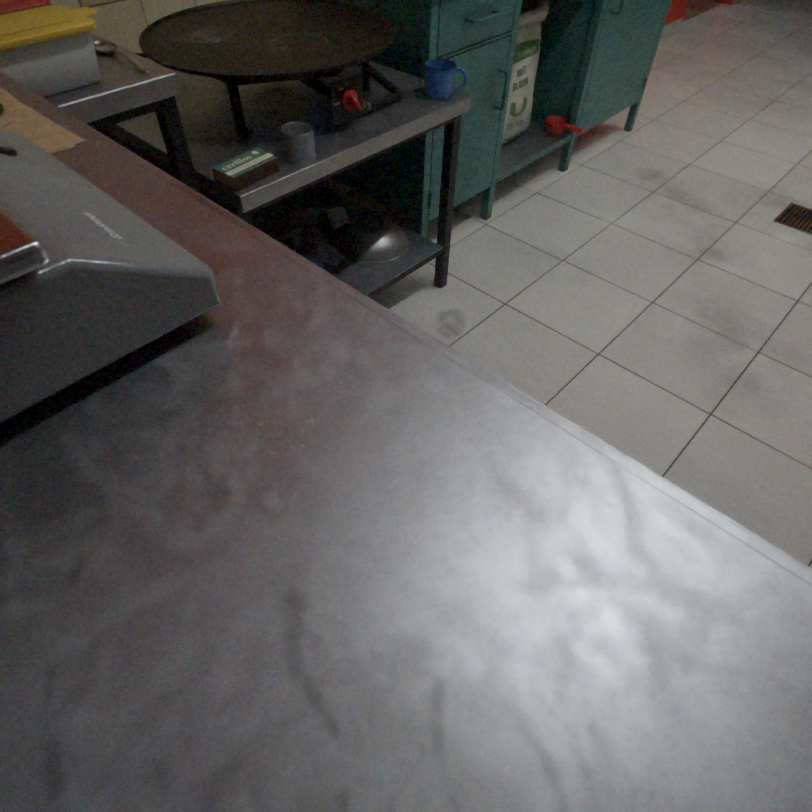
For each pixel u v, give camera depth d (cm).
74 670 23.9
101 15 139.4
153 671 23.9
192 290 35.5
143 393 34.5
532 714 22.9
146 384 35.0
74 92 92.1
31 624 25.1
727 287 191.6
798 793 21.2
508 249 205.6
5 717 22.7
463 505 29.4
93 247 31.7
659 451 145.0
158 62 117.4
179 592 26.2
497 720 22.8
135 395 34.3
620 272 196.7
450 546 27.8
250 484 30.2
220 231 46.6
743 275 196.1
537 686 23.6
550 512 29.2
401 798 21.0
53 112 62.2
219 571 26.9
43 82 88.9
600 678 23.8
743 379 162.5
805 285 192.6
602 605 25.9
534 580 26.7
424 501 29.5
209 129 130.2
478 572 27.0
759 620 25.5
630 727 22.6
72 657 24.2
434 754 22.0
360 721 22.7
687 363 166.7
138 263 32.3
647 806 20.9
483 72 171.6
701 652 24.6
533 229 214.7
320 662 24.2
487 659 24.3
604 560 27.4
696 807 20.9
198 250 44.7
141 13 145.5
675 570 27.1
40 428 32.6
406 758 21.9
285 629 25.1
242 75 112.1
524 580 26.7
